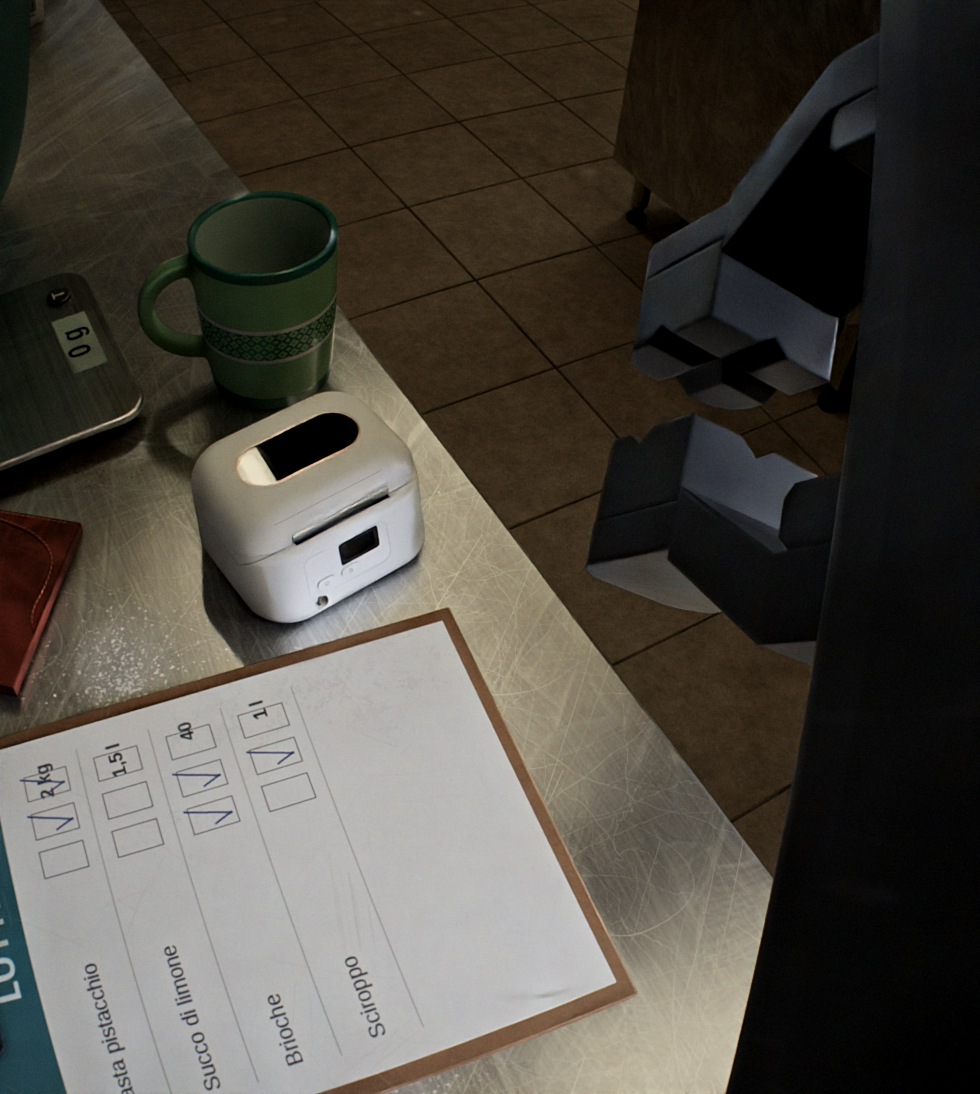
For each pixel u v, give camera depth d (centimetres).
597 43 301.6
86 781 51.5
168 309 74.1
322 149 252.1
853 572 7.0
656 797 54.2
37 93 94.0
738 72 187.6
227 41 289.0
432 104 269.5
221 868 49.5
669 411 203.7
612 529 11.6
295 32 294.0
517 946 48.5
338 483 56.8
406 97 271.1
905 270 7.3
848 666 6.8
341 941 47.9
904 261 7.4
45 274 76.0
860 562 7.0
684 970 48.7
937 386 6.8
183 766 52.6
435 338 211.1
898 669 6.4
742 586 9.2
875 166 8.1
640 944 49.4
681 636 172.3
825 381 11.9
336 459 57.4
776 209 10.9
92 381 66.7
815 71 171.3
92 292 72.2
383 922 48.7
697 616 175.0
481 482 188.9
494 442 195.0
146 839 50.0
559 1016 46.7
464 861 50.9
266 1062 44.1
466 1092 44.6
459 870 50.6
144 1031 44.3
